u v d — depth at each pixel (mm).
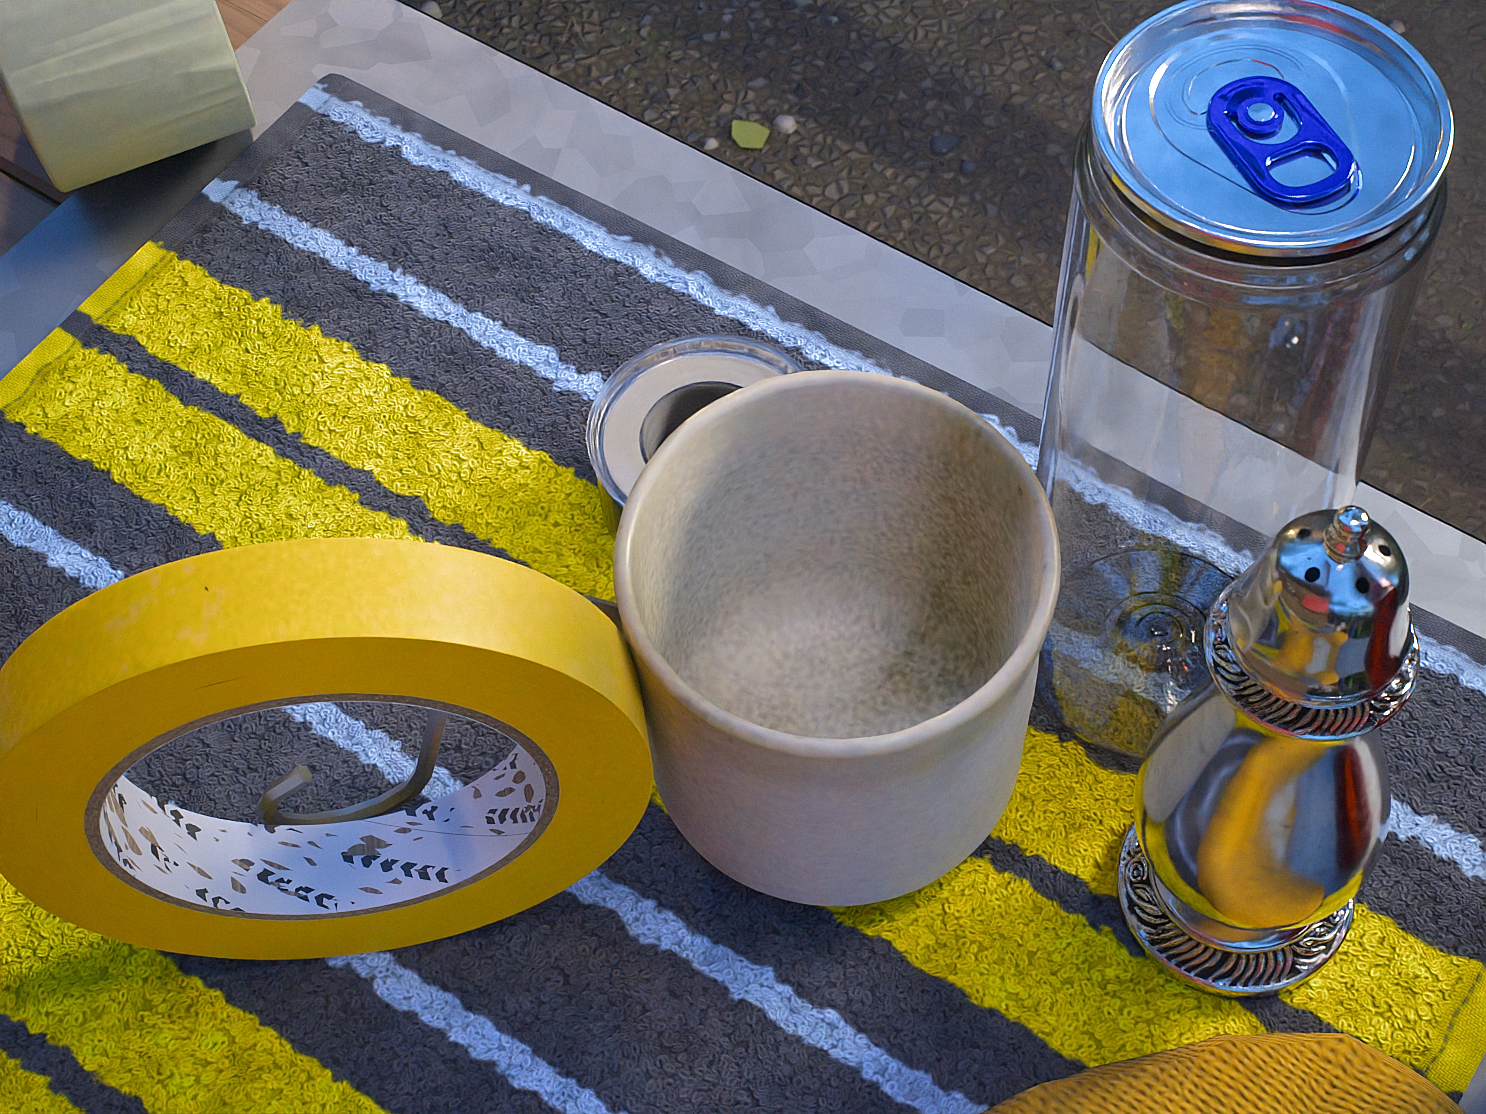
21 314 551
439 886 432
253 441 521
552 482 511
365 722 479
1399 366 1604
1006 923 447
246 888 430
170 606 360
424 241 553
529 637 372
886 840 416
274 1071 437
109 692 358
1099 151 347
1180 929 435
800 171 1732
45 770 375
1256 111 352
